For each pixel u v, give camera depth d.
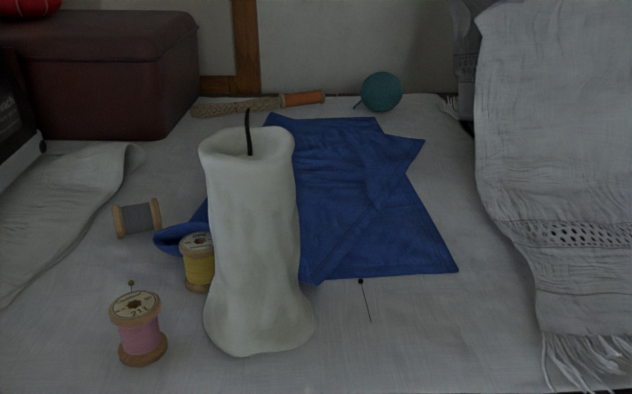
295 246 0.267
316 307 0.315
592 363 0.263
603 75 0.439
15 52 0.501
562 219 0.393
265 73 0.809
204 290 0.324
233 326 0.269
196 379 0.265
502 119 0.470
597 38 0.426
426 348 0.283
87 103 0.531
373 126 0.592
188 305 0.317
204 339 0.291
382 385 0.260
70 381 0.264
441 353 0.280
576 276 0.330
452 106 0.643
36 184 0.452
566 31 0.435
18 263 0.348
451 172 0.483
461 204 0.429
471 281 0.337
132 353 0.270
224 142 0.253
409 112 0.637
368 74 0.810
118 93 0.525
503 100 0.462
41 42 0.506
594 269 0.335
